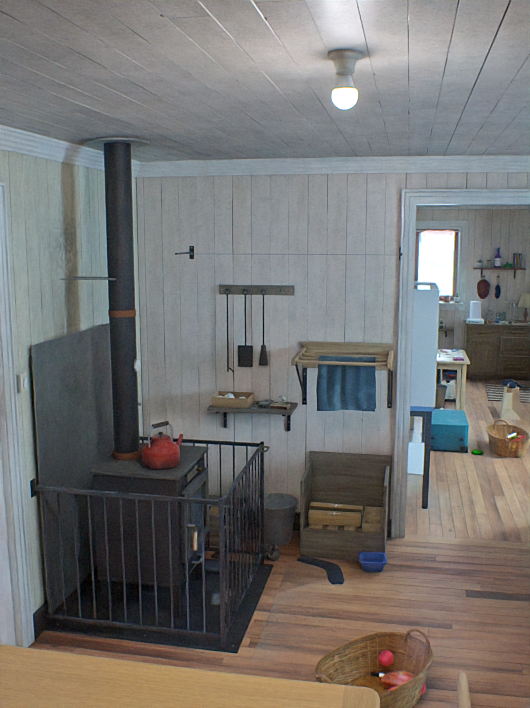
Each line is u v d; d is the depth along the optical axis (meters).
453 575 3.885
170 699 1.611
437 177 4.006
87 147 3.561
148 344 4.507
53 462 3.358
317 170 4.114
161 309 4.452
